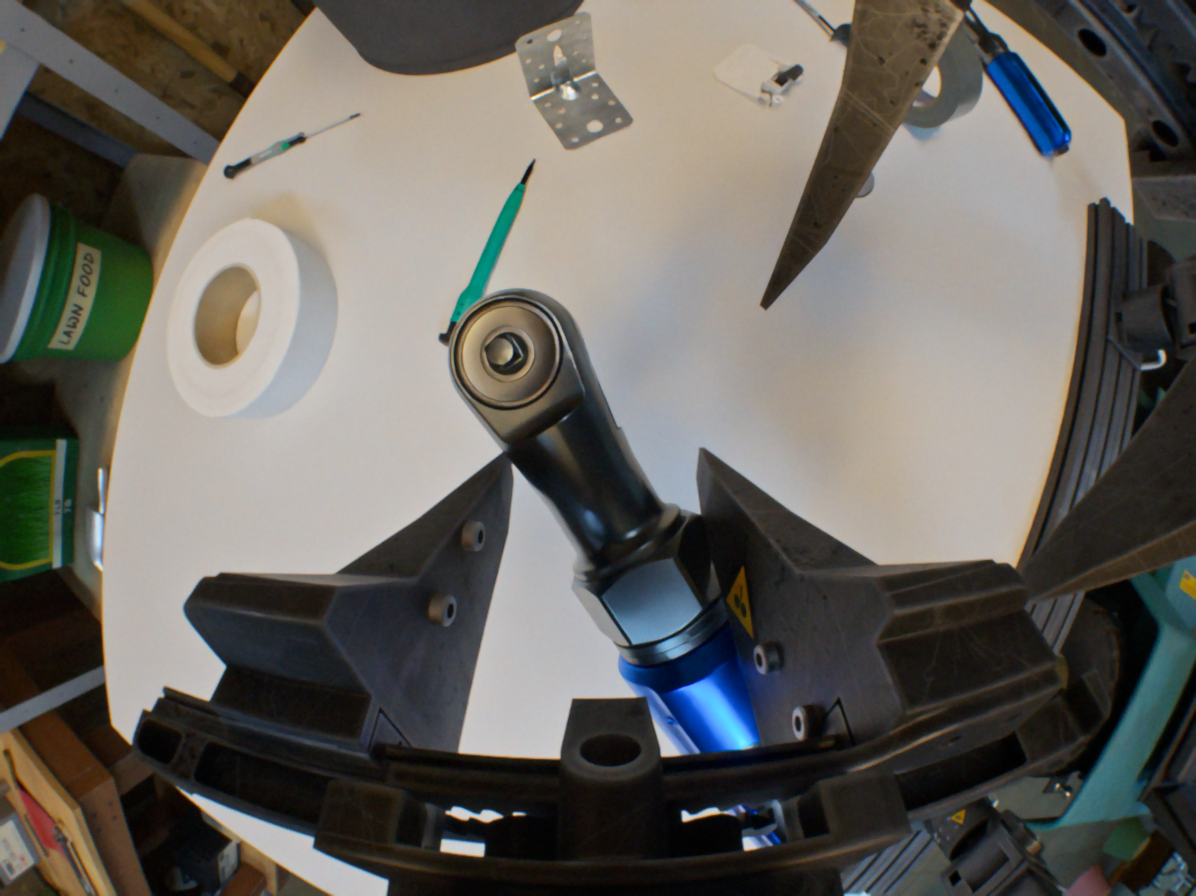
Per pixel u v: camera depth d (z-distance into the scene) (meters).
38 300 0.293
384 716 0.058
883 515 0.324
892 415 0.322
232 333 0.320
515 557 0.328
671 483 0.325
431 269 0.322
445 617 0.076
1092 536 0.066
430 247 0.321
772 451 0.324
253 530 0.331
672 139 0.316
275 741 0.052
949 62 0.221
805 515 0.325
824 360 0.321
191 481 0.330
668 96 0.315
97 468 0.482
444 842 0.339
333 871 0.345
